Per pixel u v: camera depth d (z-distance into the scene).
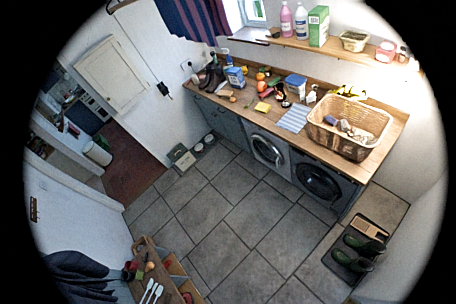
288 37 1.257
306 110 1.431
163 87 2.100
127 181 3.007
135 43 1.701
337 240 1.696
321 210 1.894
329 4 0.976
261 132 1.745
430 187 1.311
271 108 1.582
